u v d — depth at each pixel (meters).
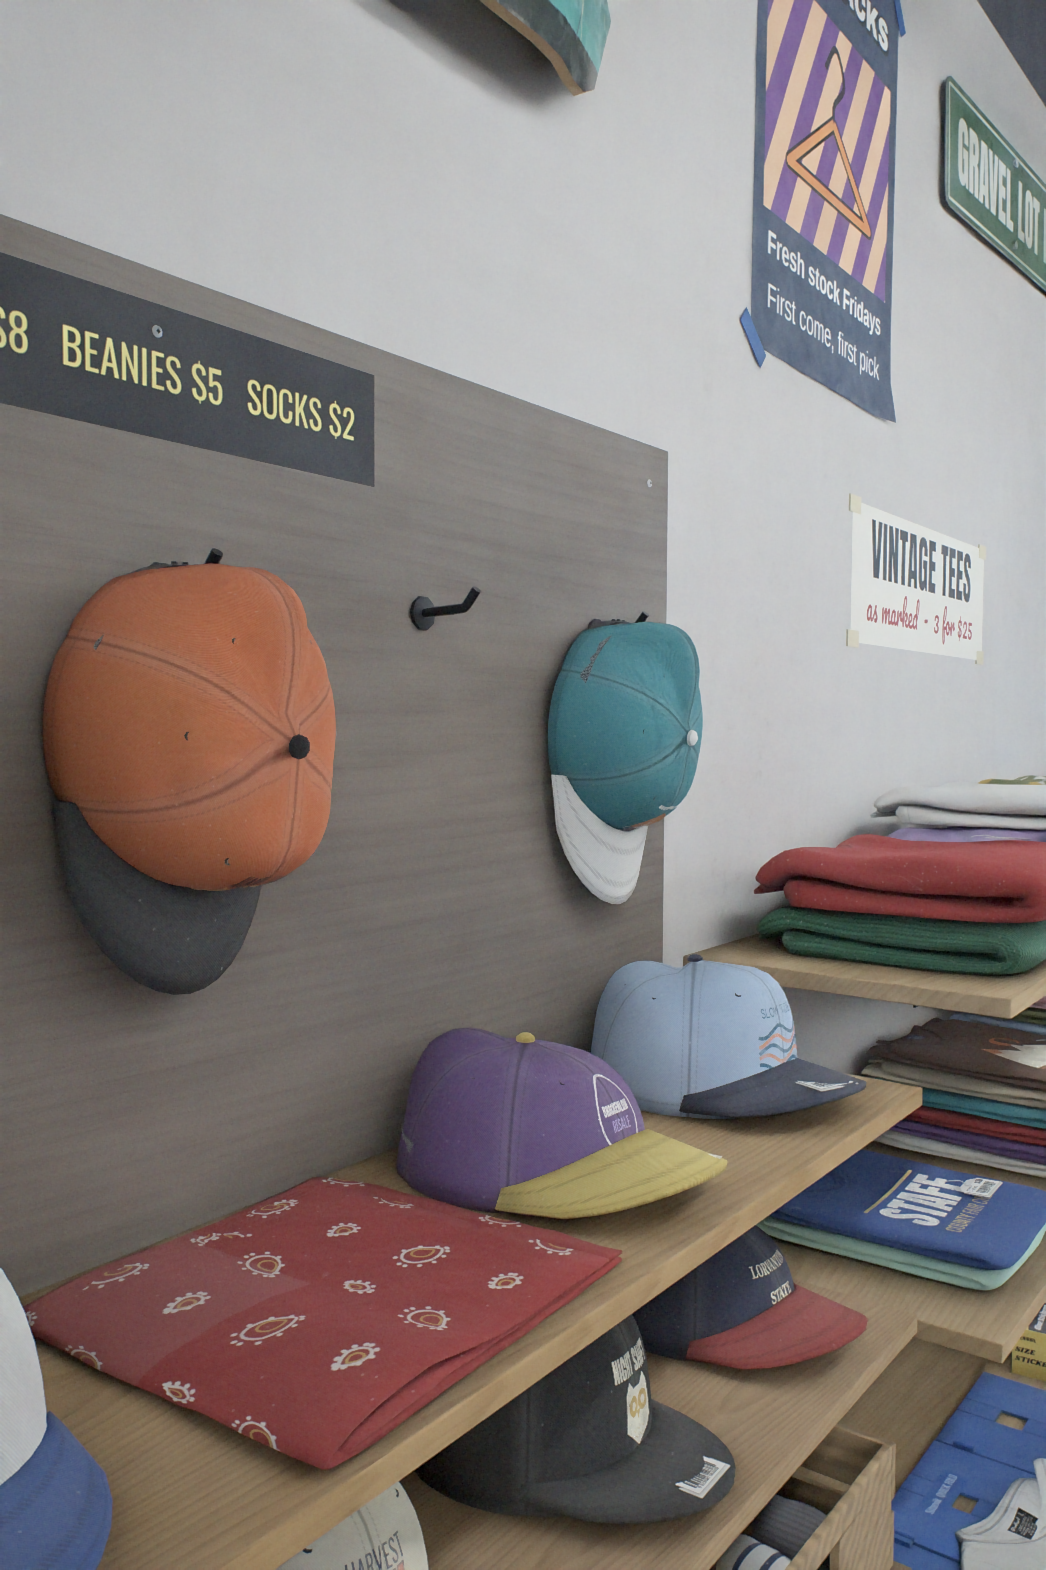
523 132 1.120
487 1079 0.903
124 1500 0.545
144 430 0.788
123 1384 0.640
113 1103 0.787
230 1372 0.624
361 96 0.955
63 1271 0.762
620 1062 1.118
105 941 0.754
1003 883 1.259
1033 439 2.499
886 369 1.841
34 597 0.731
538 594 1.134
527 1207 0.848
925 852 1.338
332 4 0.927
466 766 1.059
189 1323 0.677
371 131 0.965
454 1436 0.621
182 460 0.813
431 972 1.031
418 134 1.008
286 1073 0.905
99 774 0.709
